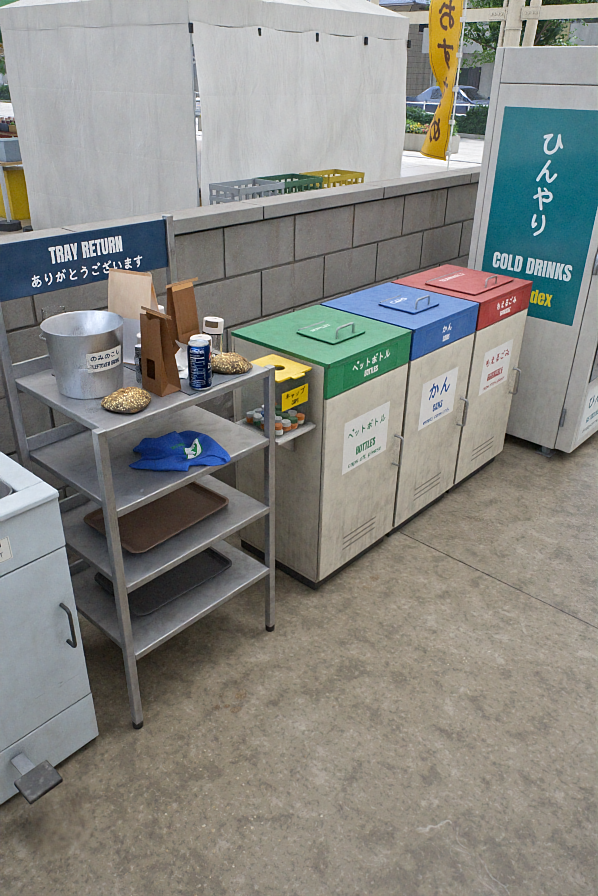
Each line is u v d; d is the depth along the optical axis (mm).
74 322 1815
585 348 3220
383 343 2341
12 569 1580
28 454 1942
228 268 2704
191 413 2192
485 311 2825
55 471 1866
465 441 3106
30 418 2278
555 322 3274
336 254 3163
